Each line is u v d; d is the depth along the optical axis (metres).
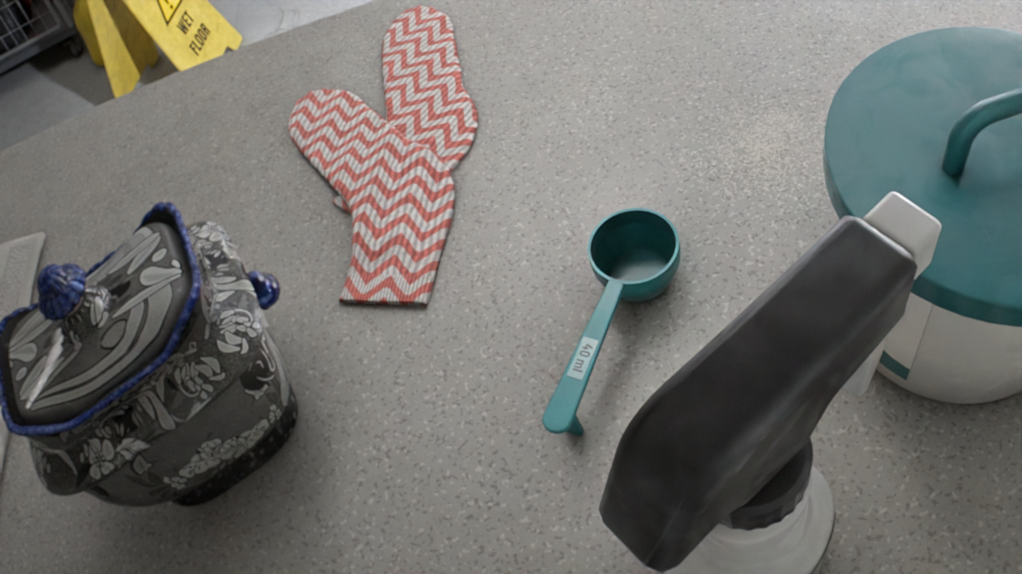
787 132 0.496
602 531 0.338
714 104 0.514
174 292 0.277
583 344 0.369
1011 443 0.359
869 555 0.328
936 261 0.286
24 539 0.305
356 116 0.513
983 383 0.348
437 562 0.326
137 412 0.266
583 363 0.363
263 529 0.331
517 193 0.470
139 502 0.287
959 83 0.347
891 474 0.353
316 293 0.425
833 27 0.562
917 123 0.331
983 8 0.575
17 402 0.238
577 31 0.568
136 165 0.499
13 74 2.105
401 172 0.471
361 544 0.330
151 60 2.016
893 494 0.346
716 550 0.215
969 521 0.335
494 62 0.550
